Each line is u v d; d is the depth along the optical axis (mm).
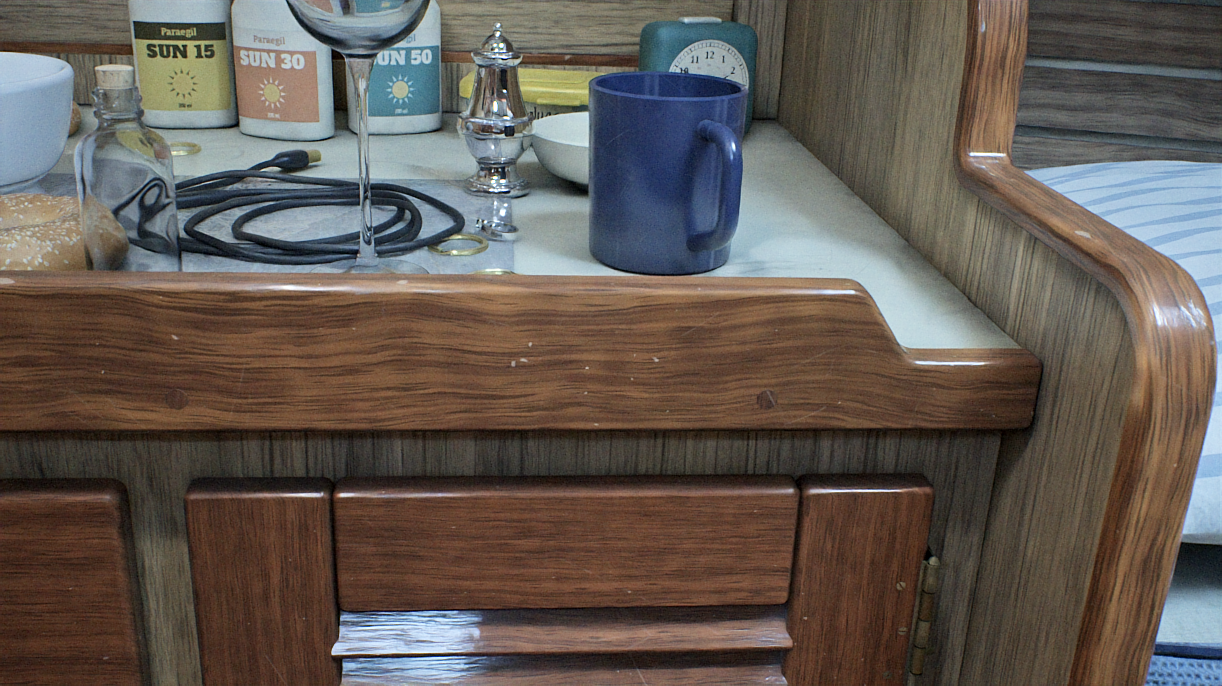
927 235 650
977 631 581
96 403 477
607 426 500
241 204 686
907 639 569
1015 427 518
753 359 494
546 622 556
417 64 875
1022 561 531
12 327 463
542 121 781
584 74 887
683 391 497
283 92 843
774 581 551
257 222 660
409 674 559
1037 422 517
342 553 526
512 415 494
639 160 582
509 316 478
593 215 615
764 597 554
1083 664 466
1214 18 1021
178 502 529
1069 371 489
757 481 540
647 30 879
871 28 749
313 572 529
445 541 529
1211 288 605
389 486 523
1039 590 515
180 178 742
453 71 961
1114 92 1055
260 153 818
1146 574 448
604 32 975
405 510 521
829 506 539
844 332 493
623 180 590
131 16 851
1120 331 449
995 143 592
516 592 541
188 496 512
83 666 536
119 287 462
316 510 518
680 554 541
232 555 522
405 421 491
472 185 730
